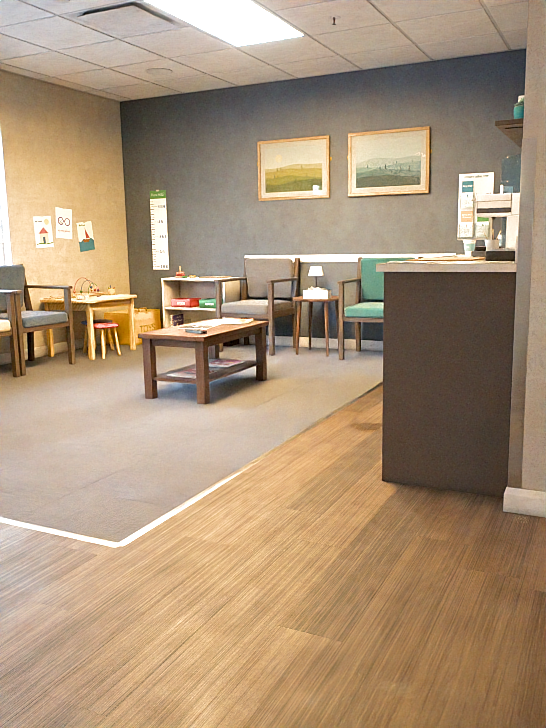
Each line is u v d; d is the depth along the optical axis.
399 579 2.061
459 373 2.688
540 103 2.295
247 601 1.950
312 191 6.345
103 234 7.020
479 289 2.603
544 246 2.361
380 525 2.453
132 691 1.567
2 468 3.160
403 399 2.805
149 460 3.238
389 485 2.851
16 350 5.317
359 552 2.244
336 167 6.220
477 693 1.538
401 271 2.714
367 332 6.346
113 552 2.276
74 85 6.372
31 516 2.592
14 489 2.884
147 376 4.497
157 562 2.199
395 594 1.974
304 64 5.768
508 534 2.359
